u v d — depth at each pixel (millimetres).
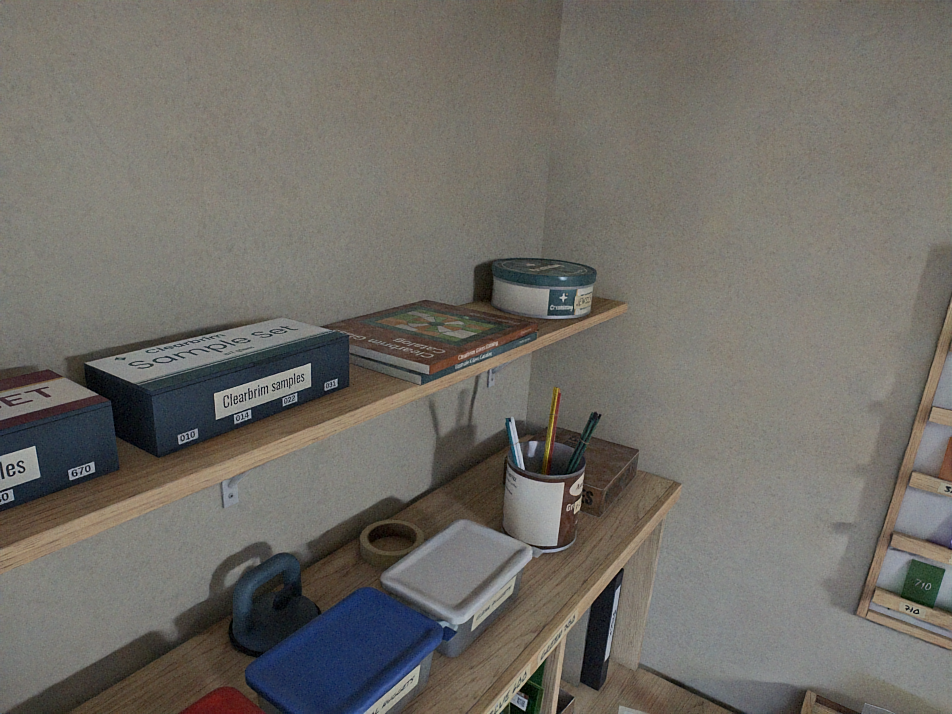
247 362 623
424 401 1162
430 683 777
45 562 666
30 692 682
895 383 1063
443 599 810
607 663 1398
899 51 957
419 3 923
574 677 1394
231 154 736
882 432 1091
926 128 960
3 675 654
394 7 886
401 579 843
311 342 696
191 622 842
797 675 1274
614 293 1314
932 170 968
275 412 664
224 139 724
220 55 697
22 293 592
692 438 1289
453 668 803
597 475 1186
